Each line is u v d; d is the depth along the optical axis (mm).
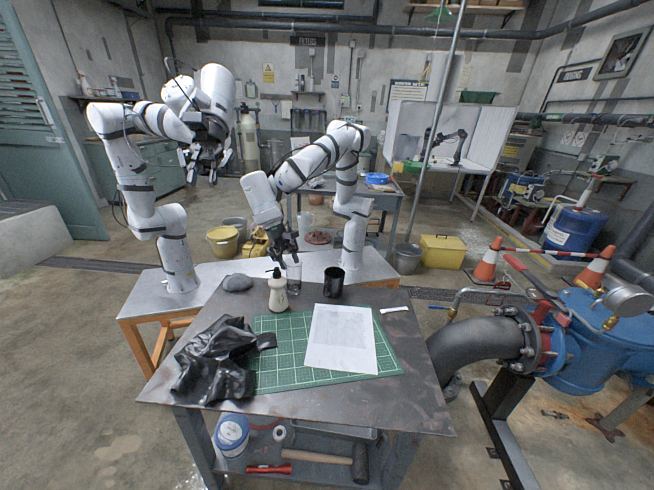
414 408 650
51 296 1971
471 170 3415
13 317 1771
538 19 3900
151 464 1097
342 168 1193
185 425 760
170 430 1212
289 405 641
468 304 2127
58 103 2951
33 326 1711
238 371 645
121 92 3668
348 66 4374
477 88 4385
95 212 2578
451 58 1836
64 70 2987
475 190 4737
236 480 1063
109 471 1069
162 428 1218
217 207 3808
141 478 1055
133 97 3746
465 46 4122
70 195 2517
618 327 908
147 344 1628
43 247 2378
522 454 1132
